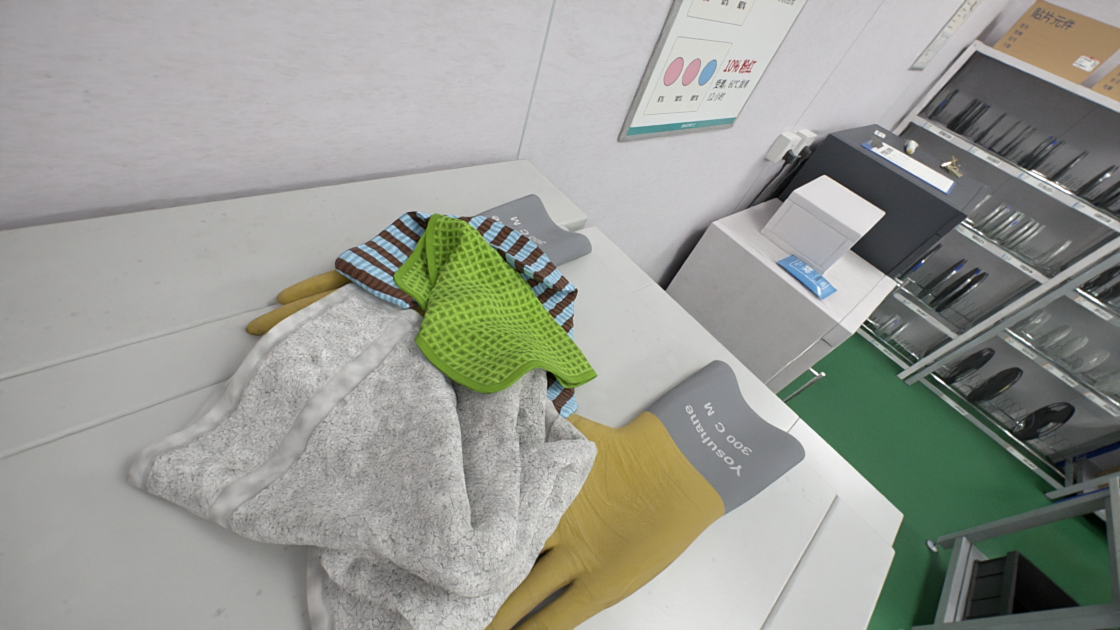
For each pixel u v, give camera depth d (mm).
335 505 219
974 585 1638
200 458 243
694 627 275
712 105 915
